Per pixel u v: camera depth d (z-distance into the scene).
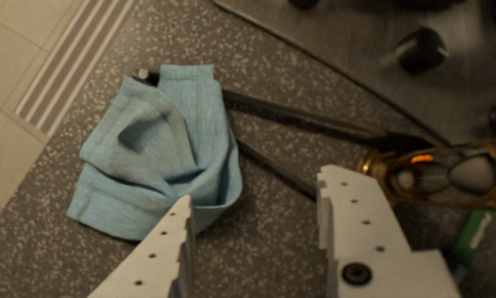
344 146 0.184
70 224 0.237
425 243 0.135
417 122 0.163
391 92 0.174
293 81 0.211
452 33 0.159
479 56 0.143
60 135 0.261
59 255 0.232
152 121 0.219
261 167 0.203
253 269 0.183
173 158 0.208
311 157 0.192
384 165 0.149
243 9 0.235
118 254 0.218
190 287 0.072
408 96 0.167
